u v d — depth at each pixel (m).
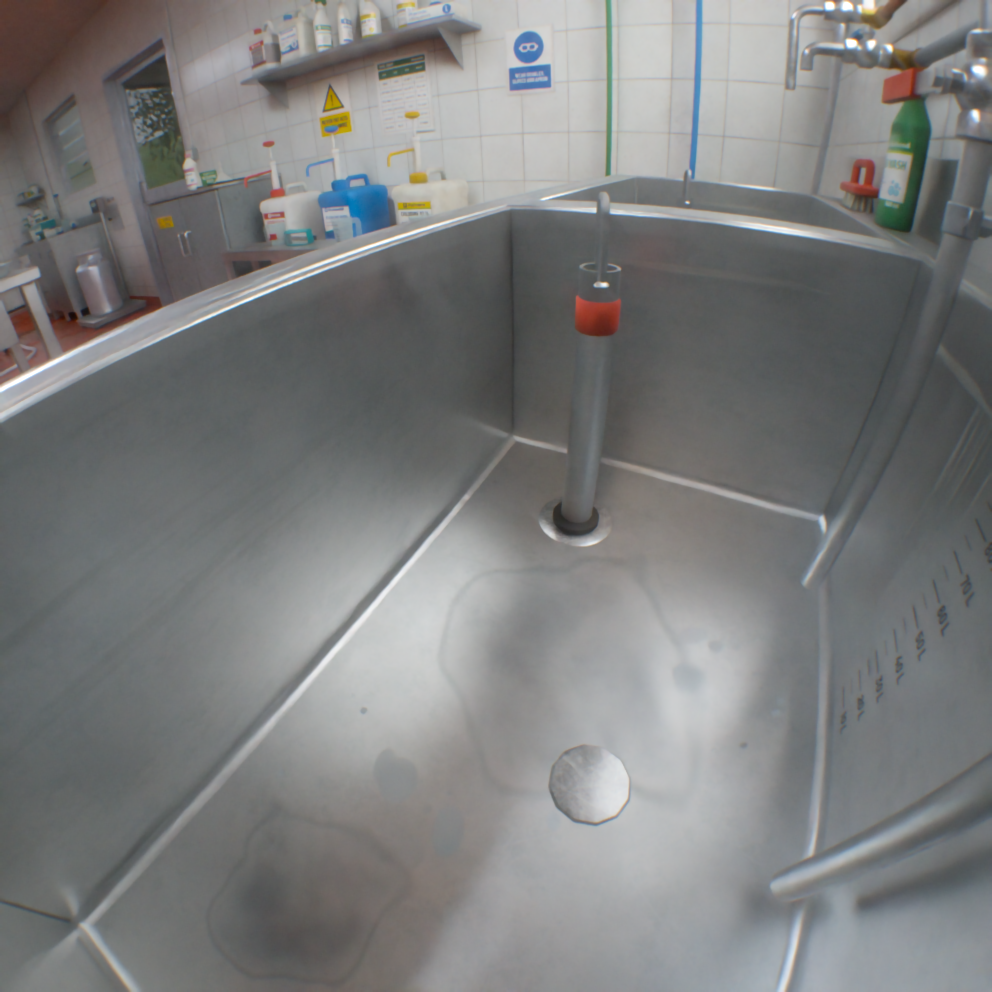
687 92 1.343
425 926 0.249
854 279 0.375
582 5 1.337
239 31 2.080
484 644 0.442
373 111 2.015
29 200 4.434
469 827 0.305
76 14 2.381
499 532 0.567
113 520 0.235
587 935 0.232
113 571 0.240
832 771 0.275
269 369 0.308
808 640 0.388
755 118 1.269
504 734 0.366
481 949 0.233
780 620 0.413
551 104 1.619
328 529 0.406
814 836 0.247
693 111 1.298
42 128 3.696
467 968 0.224
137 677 0.265
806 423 0.477
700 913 0.229
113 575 0.241
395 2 1.646
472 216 0.491
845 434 0.454
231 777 0.344
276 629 0.376
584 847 0.283
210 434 0.280
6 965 0.135
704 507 0.563
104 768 0.249
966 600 0.191
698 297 0.481
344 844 0.299
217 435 0.285
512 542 0.552
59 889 0.219
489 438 0.661
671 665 0.397
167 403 0.249
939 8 0.337
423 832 0.305
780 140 1.262
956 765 0.149
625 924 0.234
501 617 0.467
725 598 0.447
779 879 0.208
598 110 1.543
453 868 0.281
